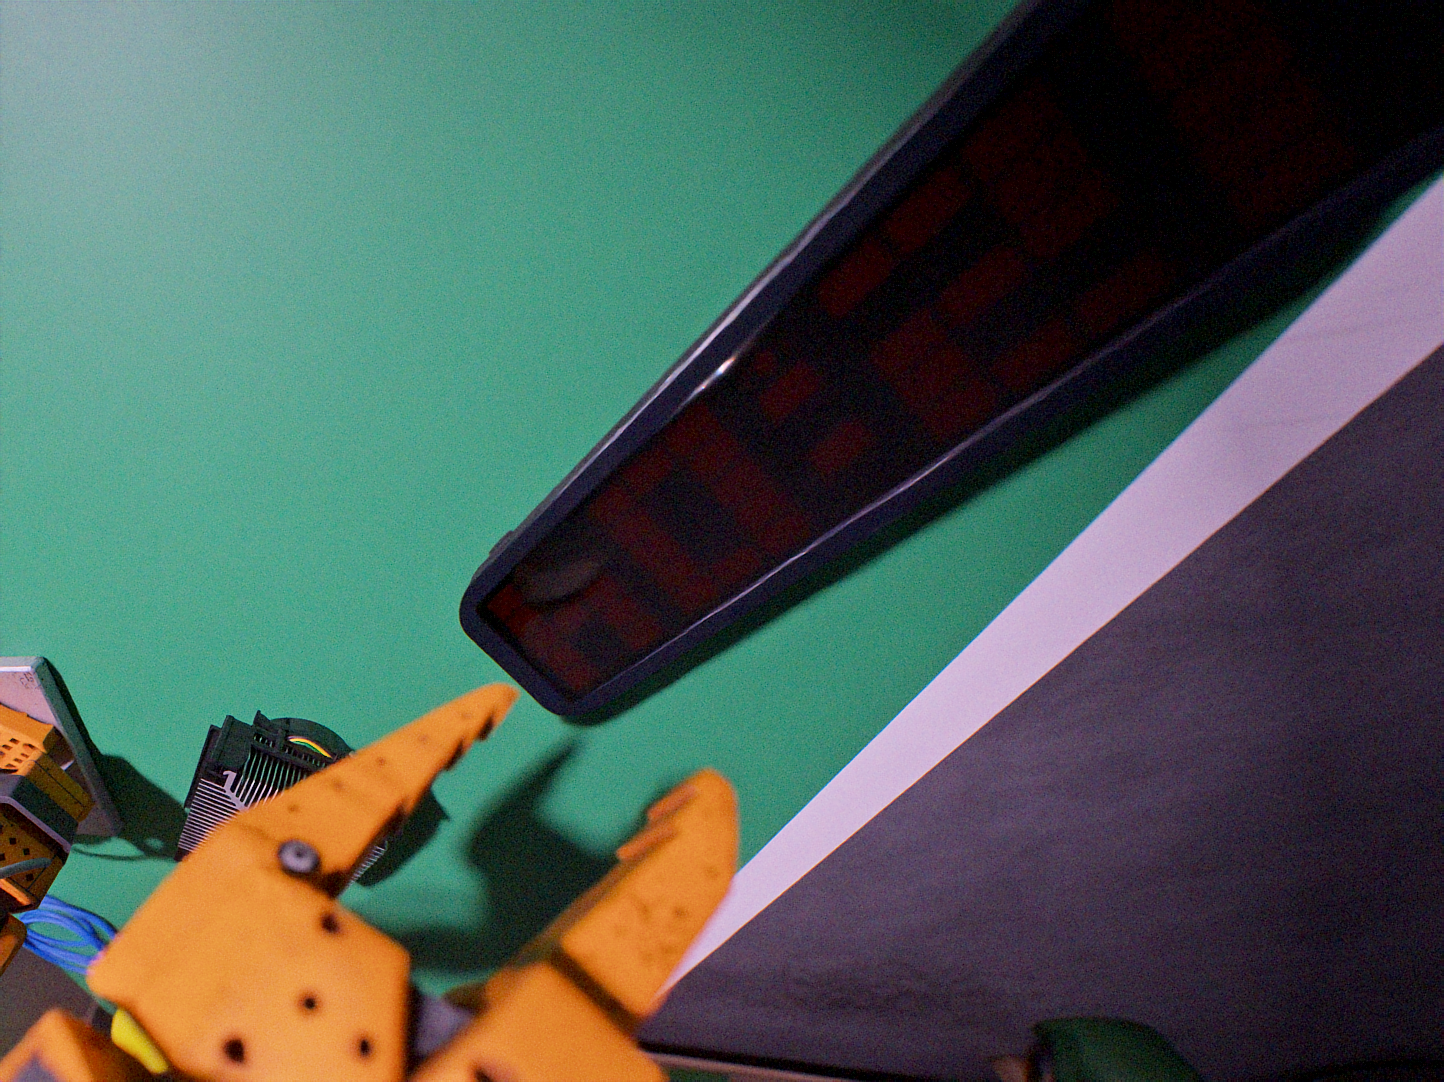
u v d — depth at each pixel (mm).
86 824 338
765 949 1329
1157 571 141
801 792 217
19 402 167
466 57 103
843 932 1214
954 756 830
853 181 99
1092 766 795
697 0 93
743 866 257
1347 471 517
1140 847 882
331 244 126
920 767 200
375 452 157
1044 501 133
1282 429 118
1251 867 867
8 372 161
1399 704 653
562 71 101
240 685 237
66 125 120
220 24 106
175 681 244
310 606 200
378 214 120
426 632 198
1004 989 1247
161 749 284
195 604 210
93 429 168
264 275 132
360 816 81
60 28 110
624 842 262
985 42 87
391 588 188
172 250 132
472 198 116
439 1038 61
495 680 207
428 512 166
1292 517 550
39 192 130
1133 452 124
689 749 212
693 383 111
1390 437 496
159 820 339
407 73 105
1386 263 100
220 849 75
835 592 159
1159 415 118
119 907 463
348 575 187
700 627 138
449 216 118
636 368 131
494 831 277
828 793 217
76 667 251
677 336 125
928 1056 1564
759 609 167
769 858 253
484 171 113
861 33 92
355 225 123
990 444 101
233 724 215
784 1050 1736
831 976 1357
